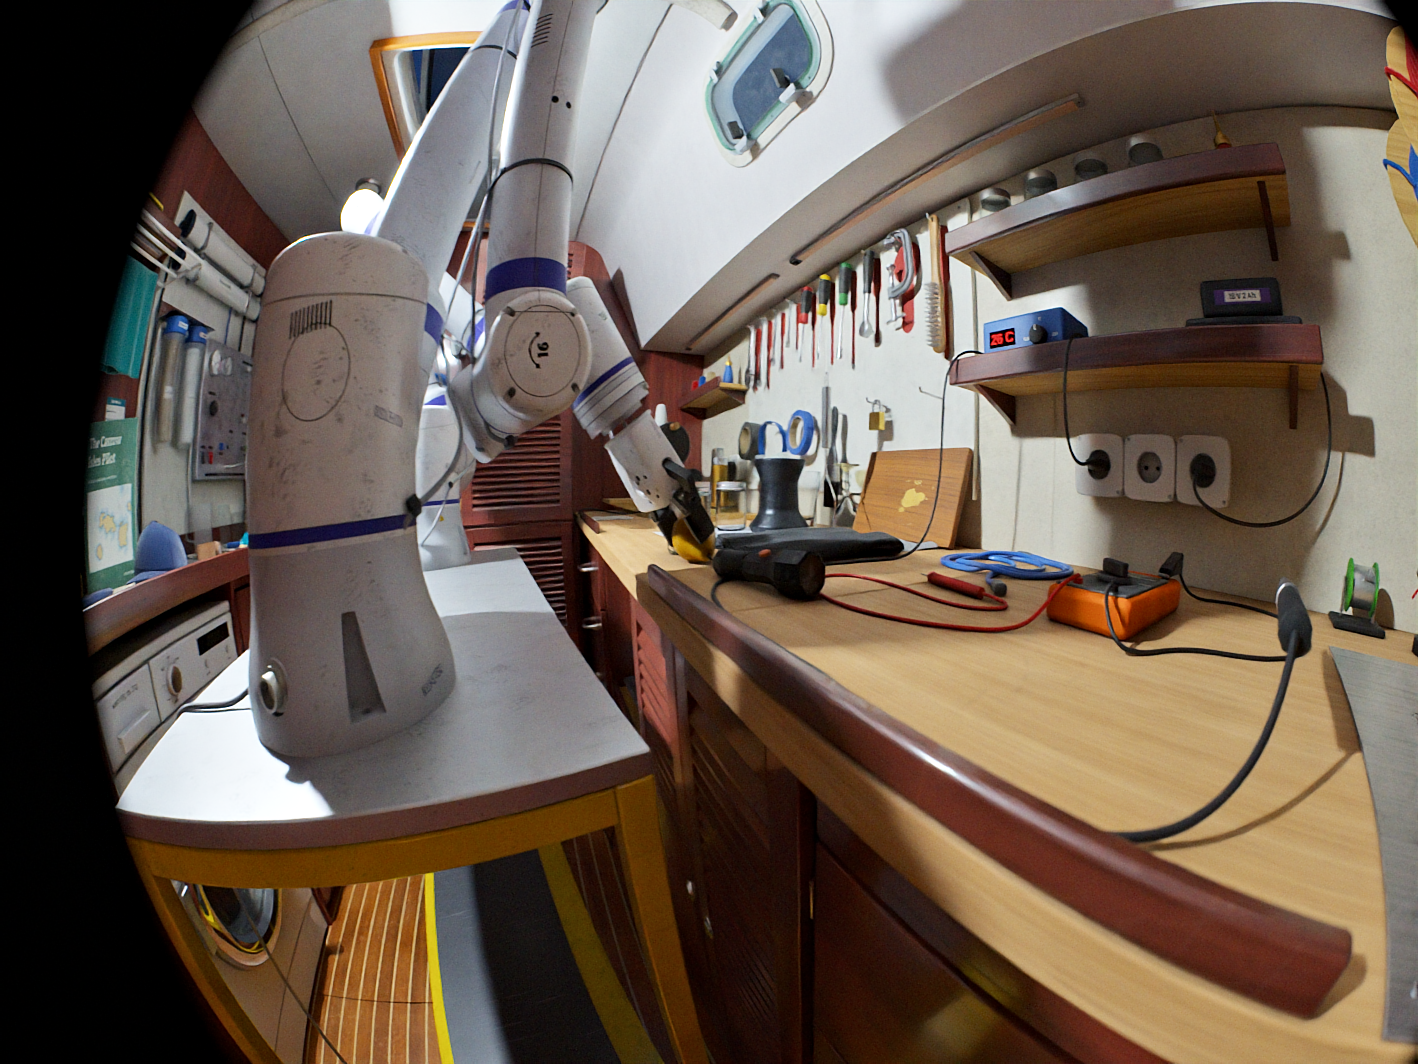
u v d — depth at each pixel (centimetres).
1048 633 34.0
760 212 94.6
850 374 112.1
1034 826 10.7
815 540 68.4
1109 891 8.5
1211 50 22.6
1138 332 43.4
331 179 62.0
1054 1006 11.2
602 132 100.5
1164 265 47.9
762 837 32.8
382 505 20.4
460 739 21.0
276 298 10.9
